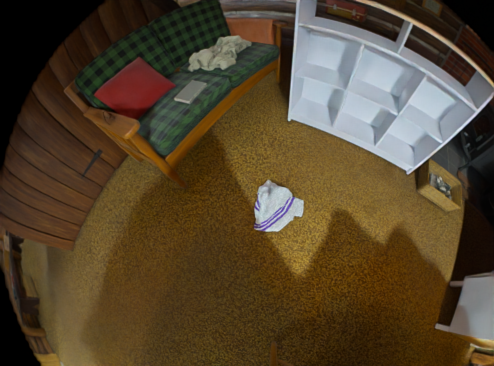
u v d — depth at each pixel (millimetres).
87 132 724
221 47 827
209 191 1030
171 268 893
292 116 1170
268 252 921
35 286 751
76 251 906
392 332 767
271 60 998
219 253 920
